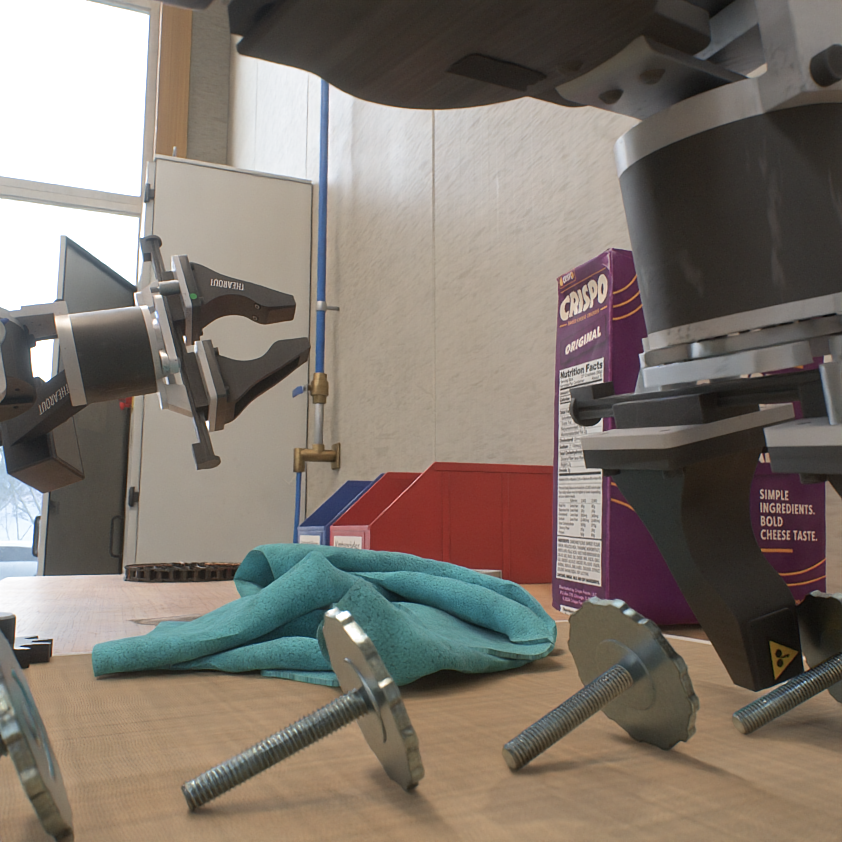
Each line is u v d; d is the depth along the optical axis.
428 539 0.782
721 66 0.189
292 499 2.090
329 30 0.138
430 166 1.365
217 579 0.858
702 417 0.210
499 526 0.813
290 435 2.111
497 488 0.818
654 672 0.176
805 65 0.160
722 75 0.176
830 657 0.207
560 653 0.327
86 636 0.410
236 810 0.143
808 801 0.149
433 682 0.264
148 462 1.969
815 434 0.162
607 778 0.162
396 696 0.141
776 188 0.170
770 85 0.167
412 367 1.397
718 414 0.212
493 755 0.178
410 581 0.334
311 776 0.163
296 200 2.207
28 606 0.574
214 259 2.099
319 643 0.256
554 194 0.961
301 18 0.133
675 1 0.153
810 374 0.182
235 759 0.145
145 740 0.191
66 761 0.174
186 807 0.145
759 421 0.217
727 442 0.213
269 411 2.099
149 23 4.278
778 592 0.220
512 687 0.256
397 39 0.143
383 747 0.157
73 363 0.457
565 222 0.934
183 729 0.202
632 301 0.441
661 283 0.189
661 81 0.175
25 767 0.117
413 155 1.451
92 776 0.163
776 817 0.140
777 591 0.220
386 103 0.170
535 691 0.249
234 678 0.271
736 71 0.193
